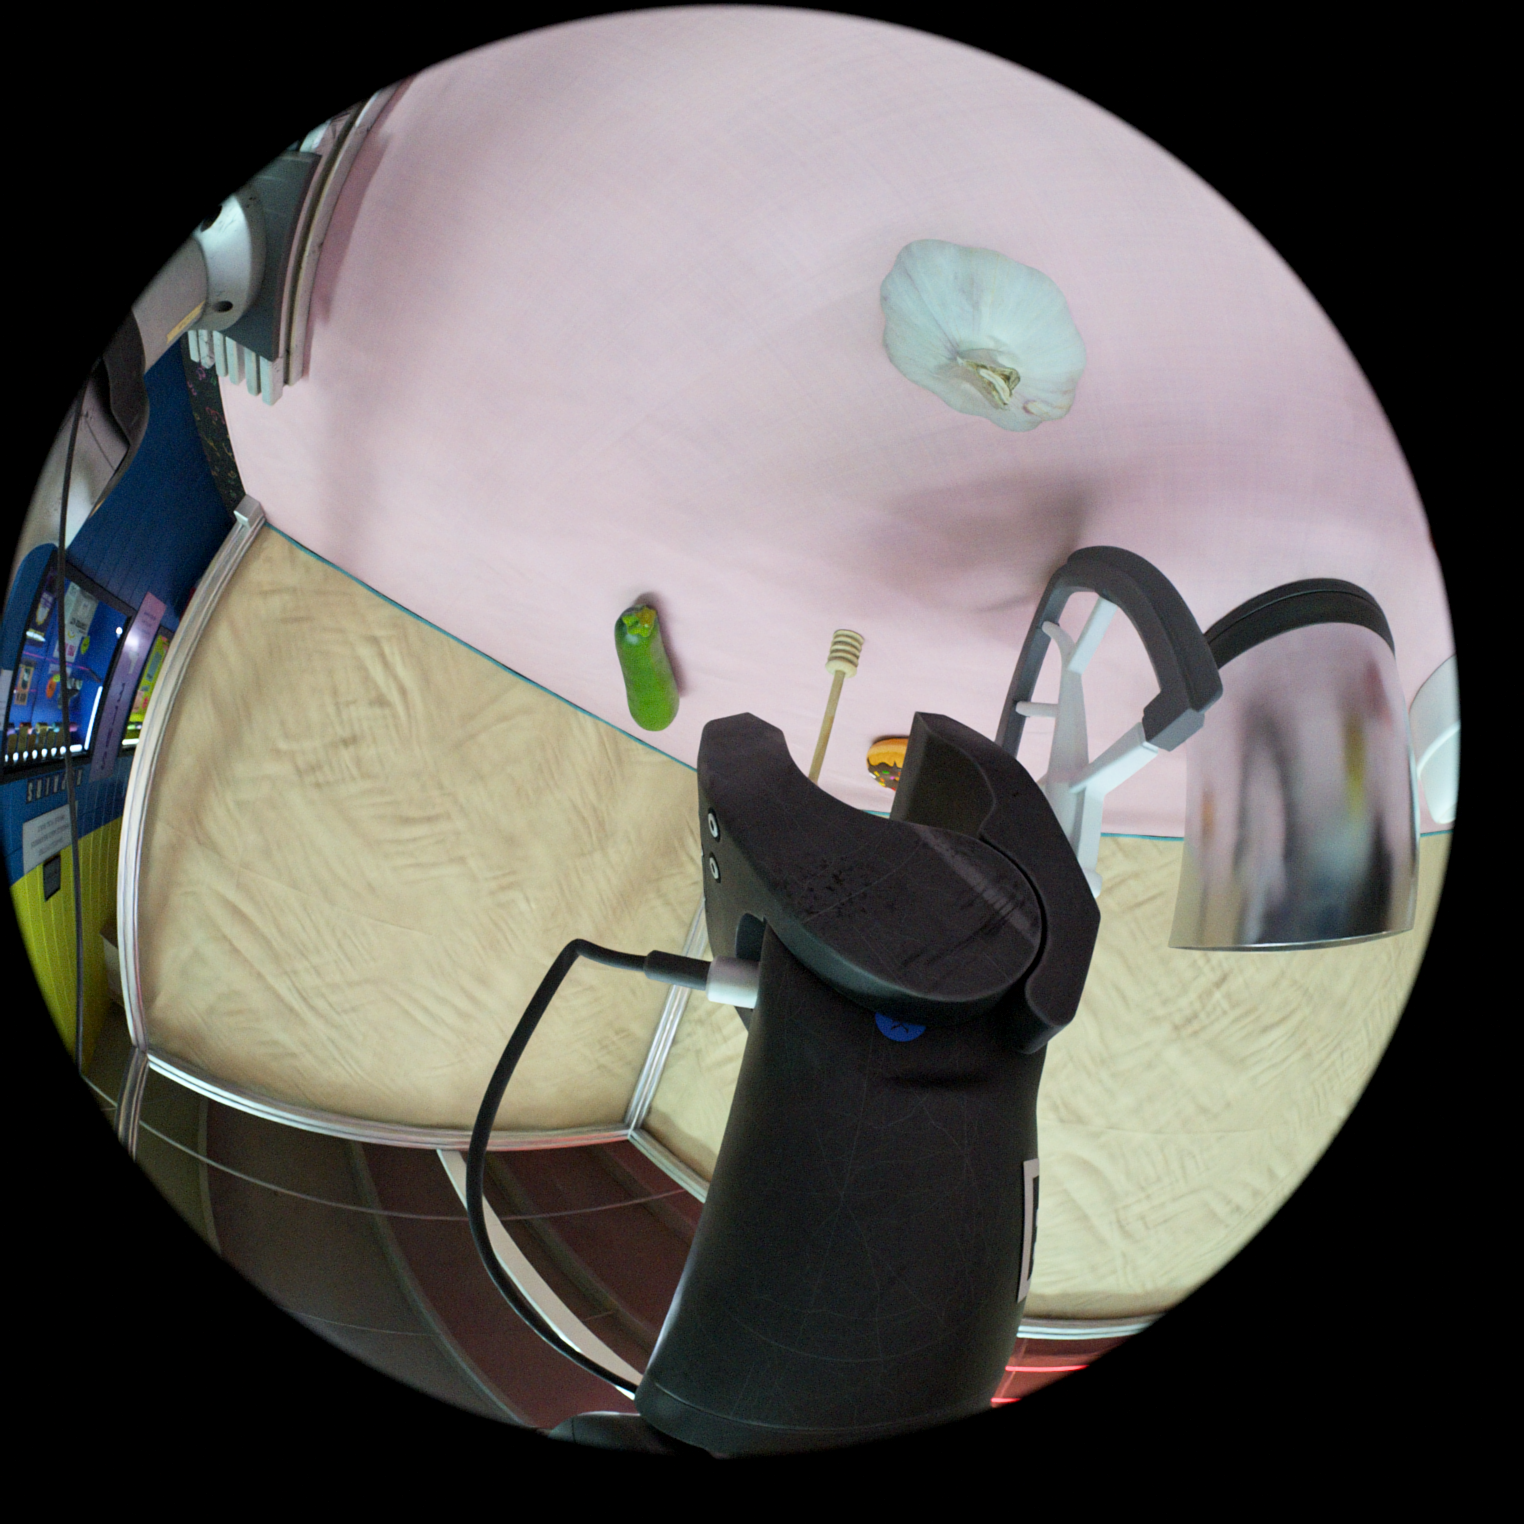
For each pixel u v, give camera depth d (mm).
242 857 322
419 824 511
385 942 459
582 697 625
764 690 411
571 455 196
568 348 133
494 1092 73
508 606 399
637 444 182
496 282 99
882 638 274
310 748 407
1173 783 282
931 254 55
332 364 127
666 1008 781
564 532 264
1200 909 113
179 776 259
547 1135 570
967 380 64
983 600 207
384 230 57
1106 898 430
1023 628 212
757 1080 66
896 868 82
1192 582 123
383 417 175
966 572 194
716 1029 731
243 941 304
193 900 255
